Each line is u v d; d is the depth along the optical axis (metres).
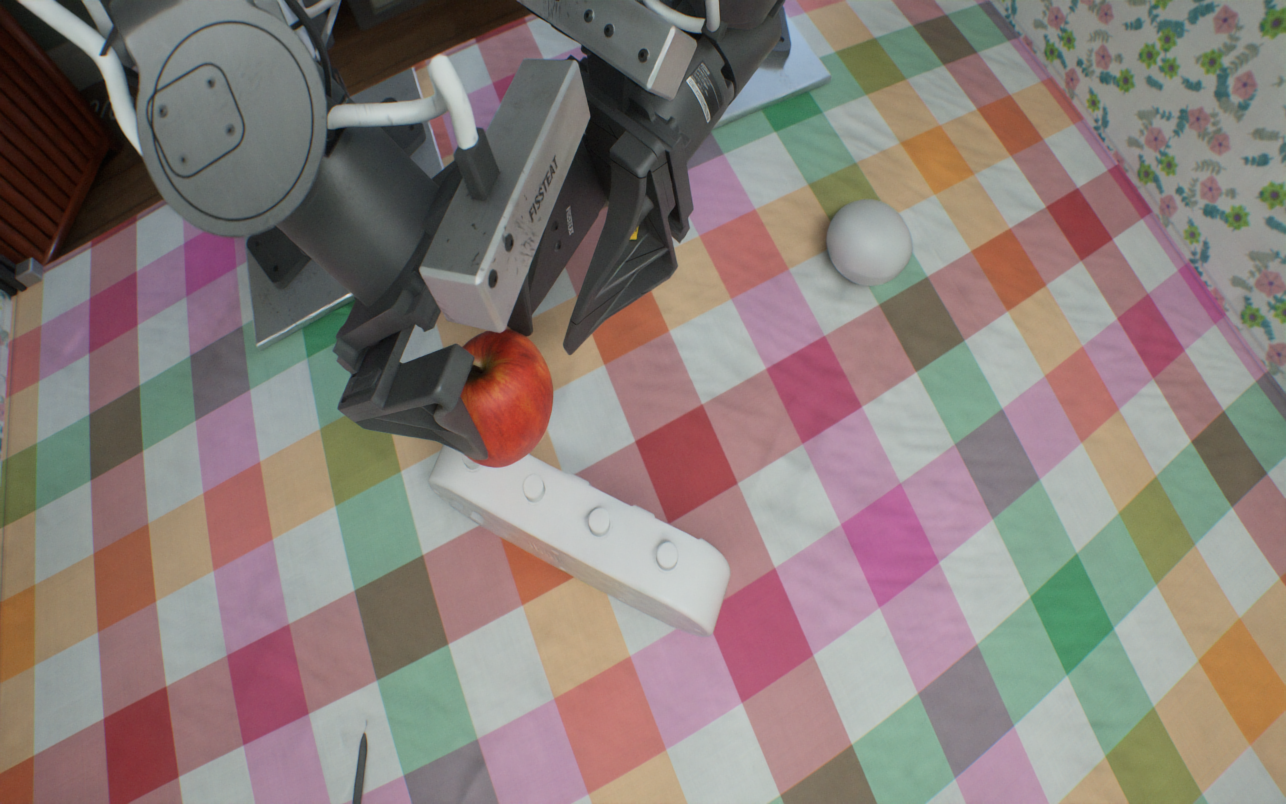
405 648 0.453
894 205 0.601
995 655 0.445
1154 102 0.566
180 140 0.157
